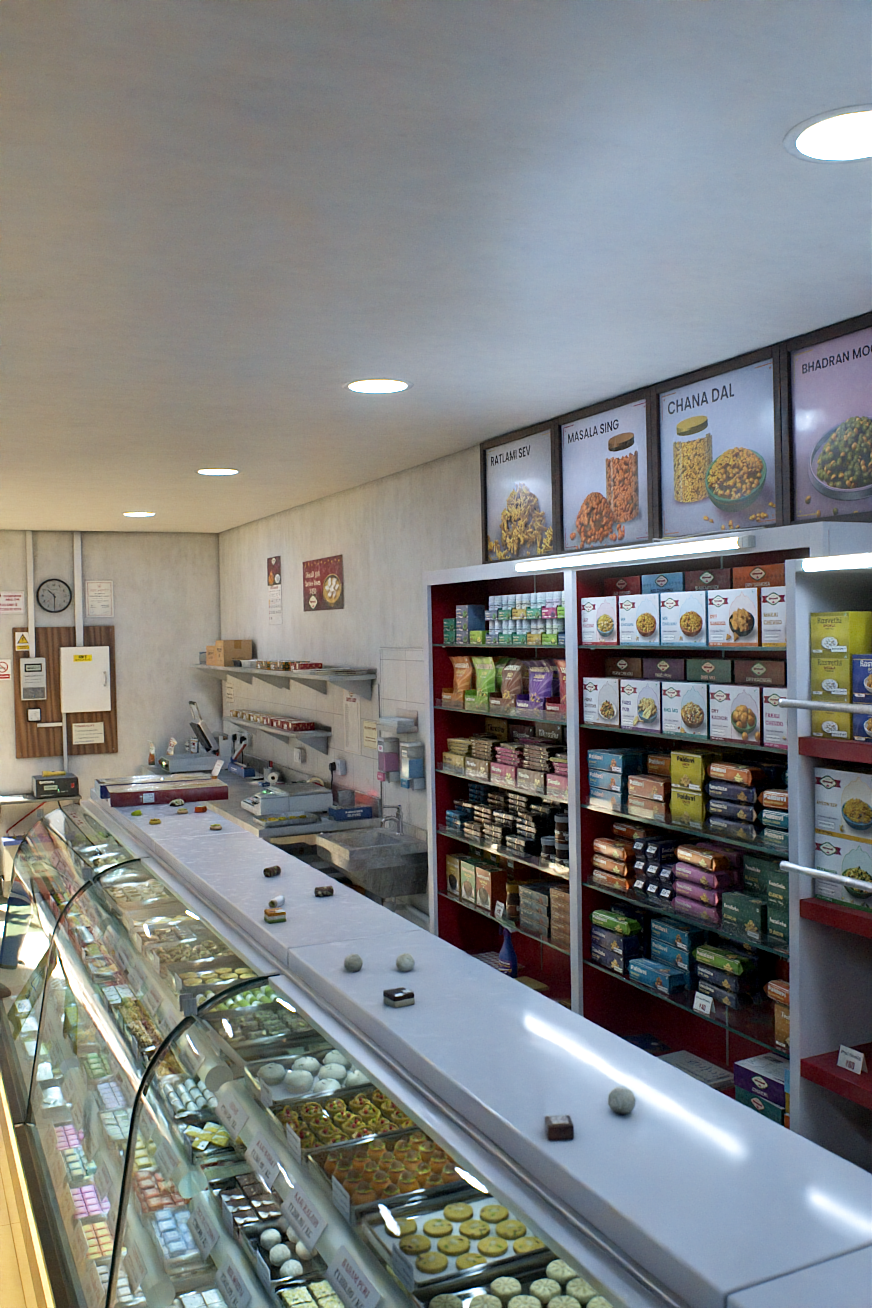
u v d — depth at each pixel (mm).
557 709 3813
